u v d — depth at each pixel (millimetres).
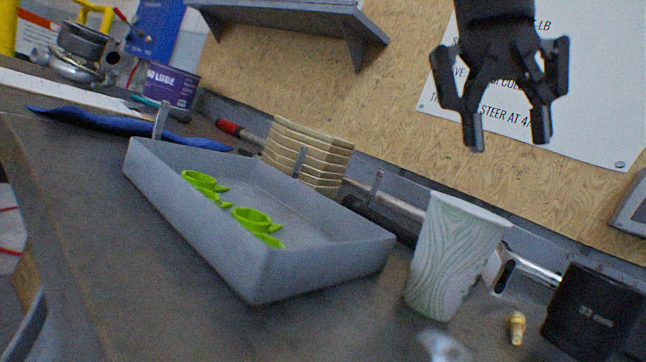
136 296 194
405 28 831
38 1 3870
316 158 594
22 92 585
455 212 292
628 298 312
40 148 356
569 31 603
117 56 1011
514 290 491
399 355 233
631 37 557
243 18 1147
